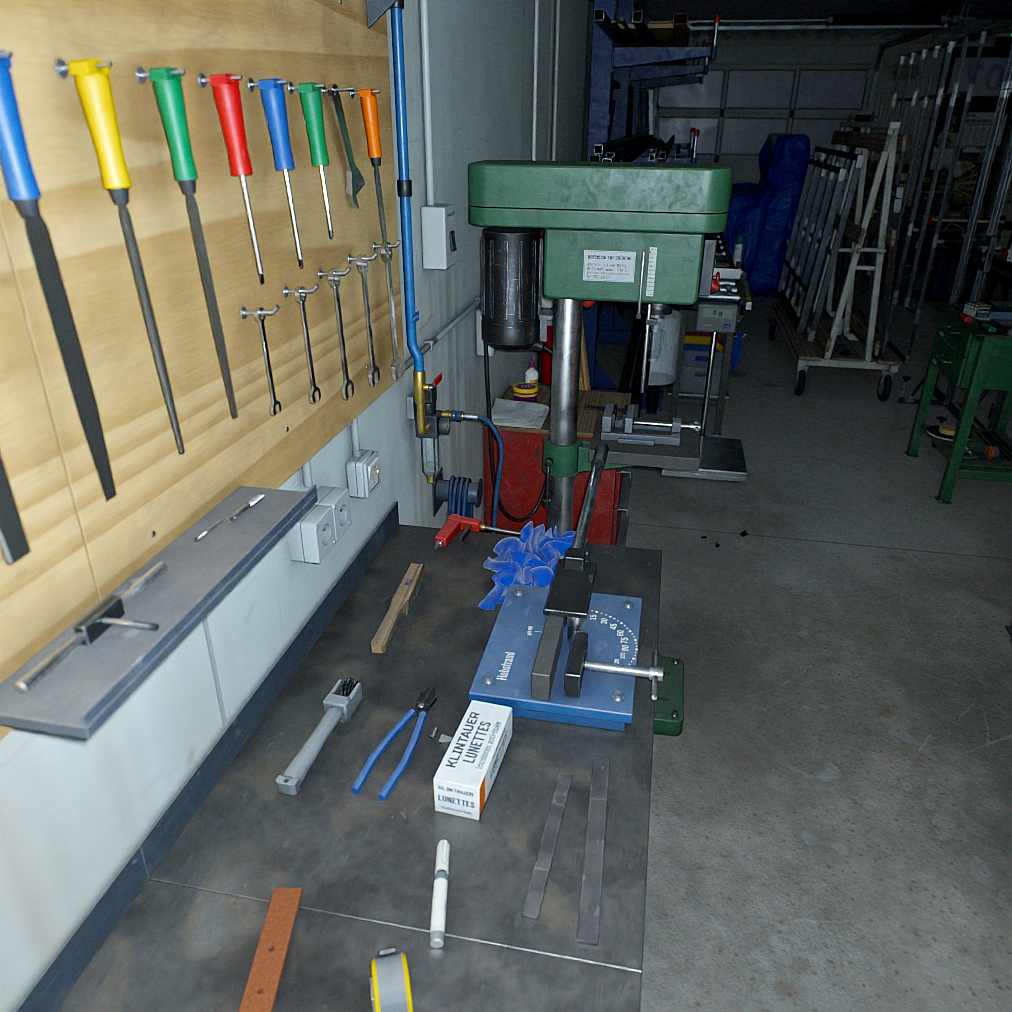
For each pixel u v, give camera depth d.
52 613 0.743
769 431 5.031
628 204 1.911
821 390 5.811
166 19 0.826
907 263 10.163
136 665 0.697
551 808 1.102
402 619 1.522
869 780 2.368
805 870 2.082
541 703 1.242
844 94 10.904
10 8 0.636
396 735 1.231
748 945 1.891
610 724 1.246
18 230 0.664
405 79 1.665
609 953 0.915
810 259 6.246
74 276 0.731
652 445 2.212
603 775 1.157
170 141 0.806
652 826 2.207
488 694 1.257
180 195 0.877
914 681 2.790
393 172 1.527
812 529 3.825
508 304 2.120
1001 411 4.480
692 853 2.127
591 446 2.202
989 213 11.226
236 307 1.013
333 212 1.275
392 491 1.833
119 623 0.751
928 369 4.472
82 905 0.889
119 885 0.939
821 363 5.556
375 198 1.447
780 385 5.912
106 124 0.698
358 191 1.328
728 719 2.605
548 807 1.109
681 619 3.125
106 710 0.663
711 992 1.788
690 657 2.904
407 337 1.761
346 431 1.524
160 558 0.885
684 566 3.497
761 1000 1.773
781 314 6.690
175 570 0.862
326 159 1.126
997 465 4.046
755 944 1.893
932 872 2.079
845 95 10.907
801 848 2.145
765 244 8.543
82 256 0.739
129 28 0.773
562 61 3.720
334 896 0.979
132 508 0.845
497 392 2.931
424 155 1.836
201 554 0.894
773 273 8.629
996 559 3.578
